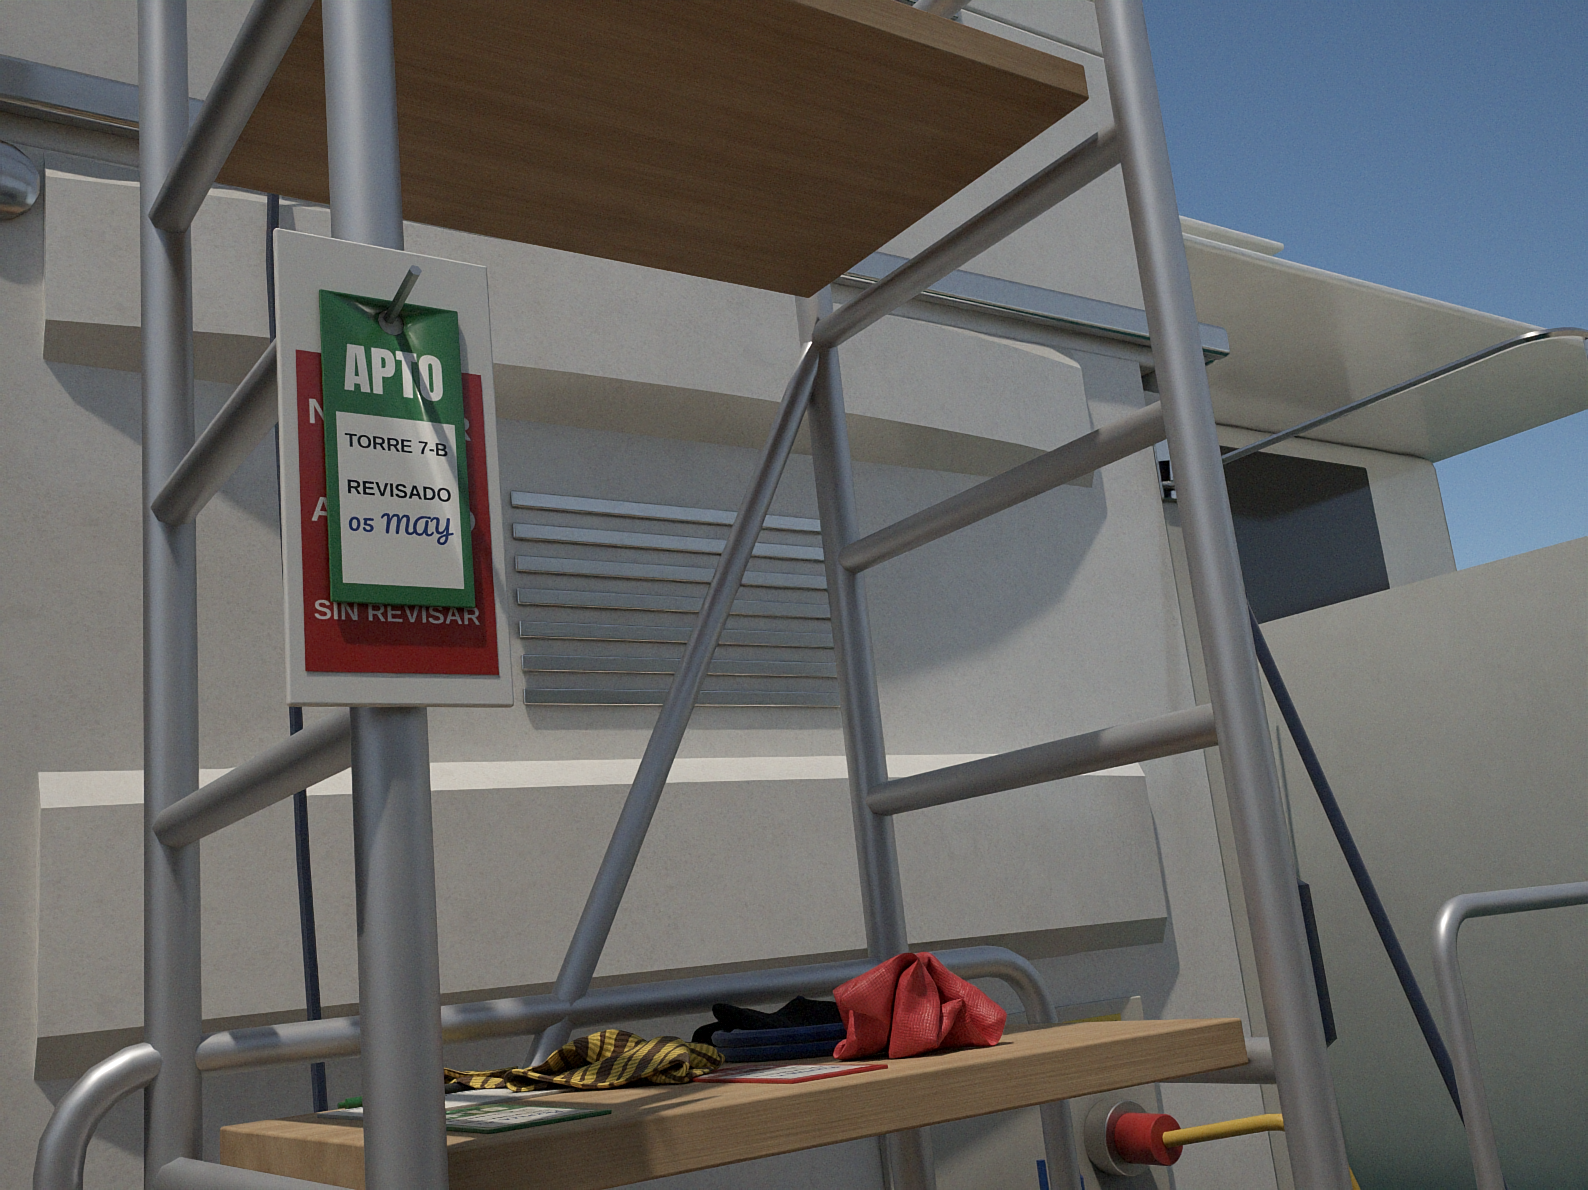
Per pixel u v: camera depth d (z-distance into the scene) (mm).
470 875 1997
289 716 1847
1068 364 3004
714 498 2471
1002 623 2765
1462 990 2352
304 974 1751
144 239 1491
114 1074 1288
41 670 1844
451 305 992
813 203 1687
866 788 1809
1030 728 2739
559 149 1524
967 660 2694
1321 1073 1291
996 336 2933
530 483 2286
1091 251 3187
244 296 2044
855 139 1563
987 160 1634
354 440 925
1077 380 3013
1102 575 2947
